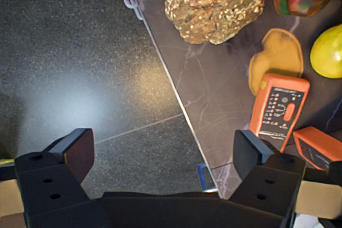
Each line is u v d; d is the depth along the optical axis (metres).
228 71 0.380
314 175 0.095
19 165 0.088
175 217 0.064
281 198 0.062
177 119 1.335
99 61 1.243
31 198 0.061
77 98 1.292
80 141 0.119
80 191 0.064
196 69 0.378
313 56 0.346
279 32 0.366
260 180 0.071
